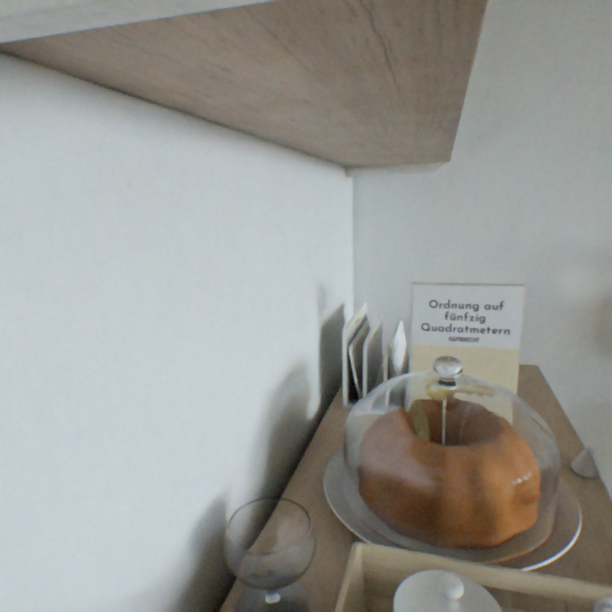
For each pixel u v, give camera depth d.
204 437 0.435
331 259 0.925
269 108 0.371
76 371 0.277
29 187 0.242
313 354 0.813
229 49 0.227
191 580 0.420
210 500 0.451
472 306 0.726
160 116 0.352
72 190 0.270
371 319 1.176
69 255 0.269
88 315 0.286
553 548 0.478
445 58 0.251
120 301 0.314
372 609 0.422
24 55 0.228
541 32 0.954
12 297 0.234
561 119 0.975
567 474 0.629
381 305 1.162
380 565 0.429
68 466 0.274
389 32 0.210
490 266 1.073
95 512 0.297
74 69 0.253
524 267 1.053
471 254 1.079
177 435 0.389
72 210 0.271
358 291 1.171
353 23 0.198
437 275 1.110
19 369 0.239
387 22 0.198
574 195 0.997
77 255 0.275
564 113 0.972
